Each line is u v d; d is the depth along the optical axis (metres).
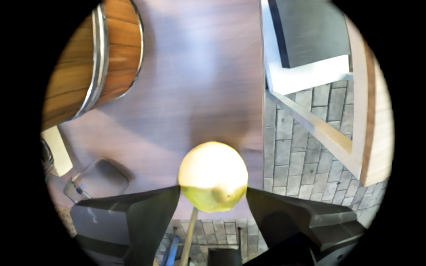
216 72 0.148
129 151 0.196
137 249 0.066
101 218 0.057
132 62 0.131
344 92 0.828
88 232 0.059
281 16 0.506
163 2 0.123
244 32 0.131
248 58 0.140
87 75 0.089
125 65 0.123
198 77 0.151
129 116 0.174
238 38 0.133
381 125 0.159
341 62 0.635
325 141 0.307
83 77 0.087
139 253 0.068
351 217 0.063
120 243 0.060
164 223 0.099
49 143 0.176
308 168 1.072
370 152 0.177
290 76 0.686
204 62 0.144
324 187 1.138
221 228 1.434
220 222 1.393
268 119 0.938
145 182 0.218
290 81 0.695
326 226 0.062
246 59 0.141
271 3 0.530
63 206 0.280
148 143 0.188
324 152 1.006
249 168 0.193
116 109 0.172
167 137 0.183
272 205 0.094
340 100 0.850
